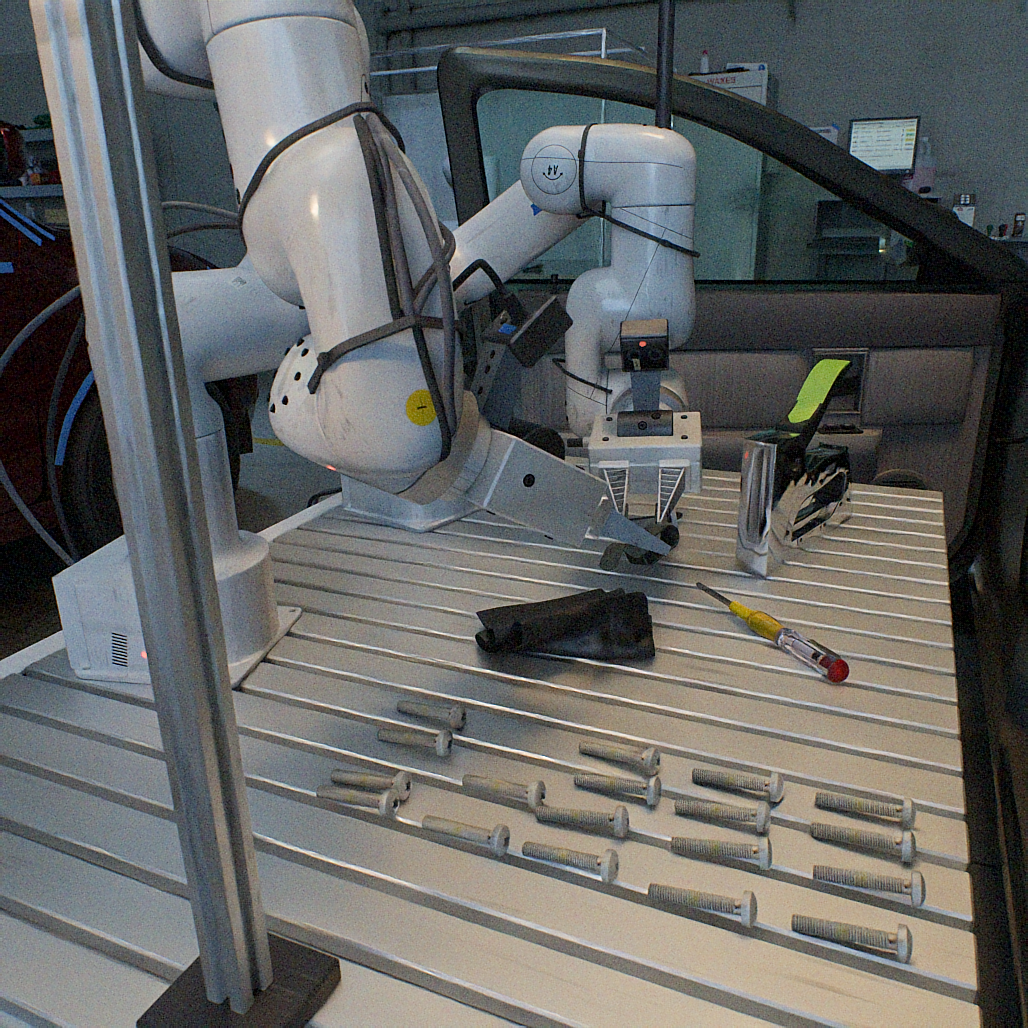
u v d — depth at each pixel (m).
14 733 0.573
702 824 0.474
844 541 0.878
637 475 0.748
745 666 0.645
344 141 0.404
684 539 0.885
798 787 0.503
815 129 5.148
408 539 0.901
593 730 0.565
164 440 0.279
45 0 0.239
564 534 0.536
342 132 0.409
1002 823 0.830
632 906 0.420
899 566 0.807
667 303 0.815
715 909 0.410
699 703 0.591
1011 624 1.688
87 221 0.258
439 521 0.936
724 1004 0.377
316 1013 0.367
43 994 0.379
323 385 0.425
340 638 0.693
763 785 0.491
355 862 0.452
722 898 0.409
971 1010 0.362
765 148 1.508
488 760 0.534
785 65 5.112
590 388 0.853
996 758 0.913
